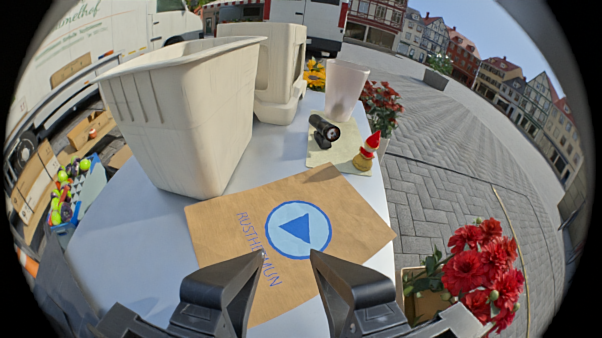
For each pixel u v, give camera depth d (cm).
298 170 36.1
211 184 24.7
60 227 26.0
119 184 26.2
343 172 37.0
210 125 19.8
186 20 309.8
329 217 28.7
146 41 223.3
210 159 22.1
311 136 45.2
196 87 14.7
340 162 39.0
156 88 13.1
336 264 8.9
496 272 14.5
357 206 30.8
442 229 86.3
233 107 25.7
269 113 46.1
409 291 34.9
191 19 324.5
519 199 114.8
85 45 89.0
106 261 14.8
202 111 17.1
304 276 21.2
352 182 35.3
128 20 151.6
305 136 45.3
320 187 33.3
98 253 14.9
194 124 17.0
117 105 14.4
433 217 93.0
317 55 482.9
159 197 26.5
